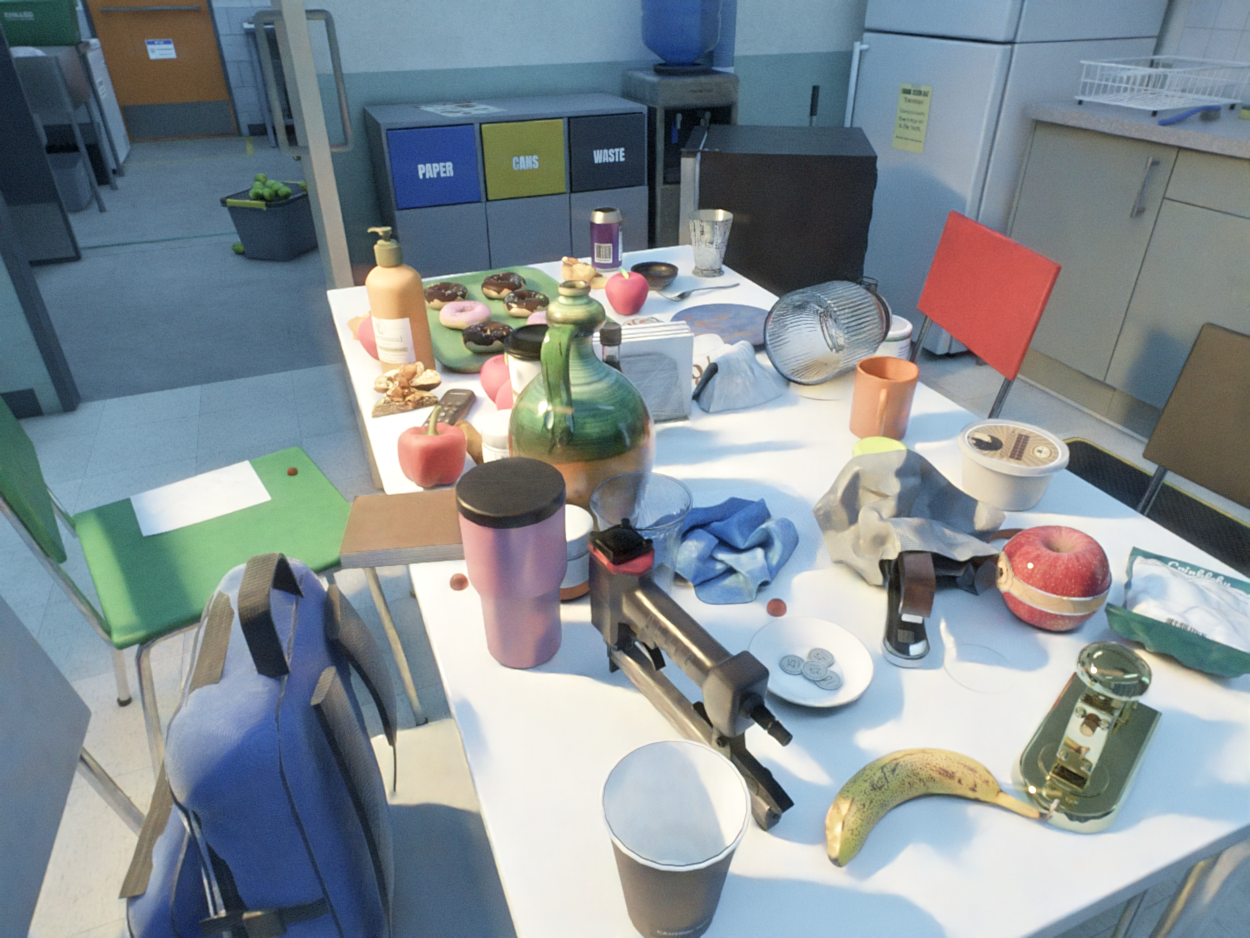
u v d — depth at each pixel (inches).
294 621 26.31
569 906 21.93
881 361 43.63
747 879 22.56
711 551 34.73
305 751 24.20
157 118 281.14
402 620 74.53
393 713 32.30
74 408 110.10
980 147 106.09
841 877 22.60
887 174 122.92
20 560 82.38
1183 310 91.49
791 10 122.15
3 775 27.84
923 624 30.48
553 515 26.33
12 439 47.29
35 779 29.46
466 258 104.97
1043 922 21.51
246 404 111.75
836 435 43.93
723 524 34.83
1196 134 84.96
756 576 32.14
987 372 119.49
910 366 42.77
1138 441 101.97
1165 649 28.68
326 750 26.07
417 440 38.06
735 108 110.42
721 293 63.16
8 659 30.10
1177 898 35.84
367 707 65.76
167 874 26.62
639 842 22.23
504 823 24.07
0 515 89.21
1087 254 101.14
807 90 129.23
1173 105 93.70
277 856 23.97
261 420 107.76
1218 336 47.75
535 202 104.95
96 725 64.32
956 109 108.25
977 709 27.69
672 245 116.36
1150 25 107.14
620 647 27.75
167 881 26.43
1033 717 27.38
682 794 21.90
